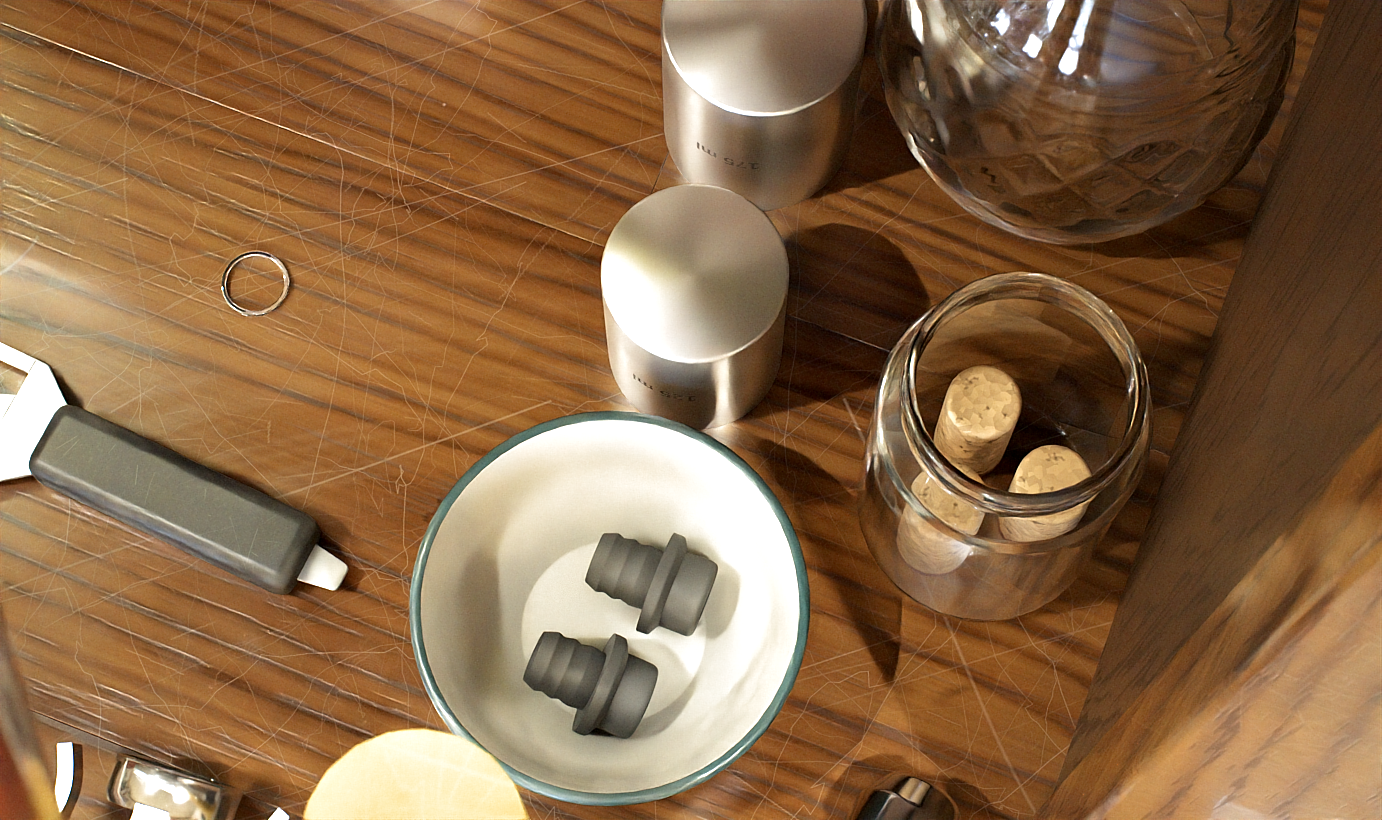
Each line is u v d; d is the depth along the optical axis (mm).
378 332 787
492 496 740
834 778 749
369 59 812
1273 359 580
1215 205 797
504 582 753
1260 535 485
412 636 717
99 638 761
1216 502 588
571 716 747
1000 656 758
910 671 757
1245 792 496
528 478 746
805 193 794
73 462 760
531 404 781
